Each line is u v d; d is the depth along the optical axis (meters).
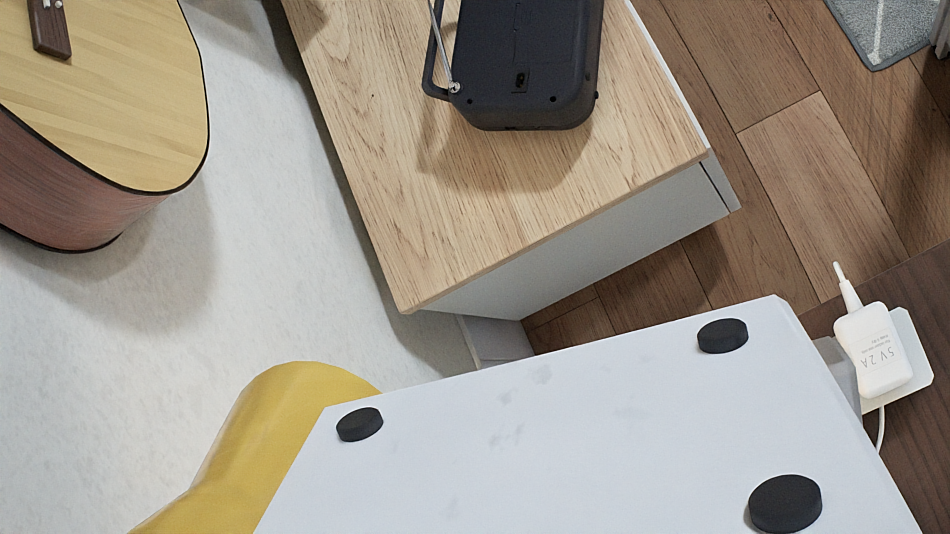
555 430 0.088
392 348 0.963
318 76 1.005
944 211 1.143
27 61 0.460
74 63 0.504
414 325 1.045
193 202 0.737
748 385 0.083
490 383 0.104
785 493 0.062
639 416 0.085
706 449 0.075
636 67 0.844
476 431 0.094
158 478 0.547
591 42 0.805
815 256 1.222
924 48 1.164
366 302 0.958
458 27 0.843
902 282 0.514
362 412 0.104
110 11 0.567
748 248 1.266
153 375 0.591
